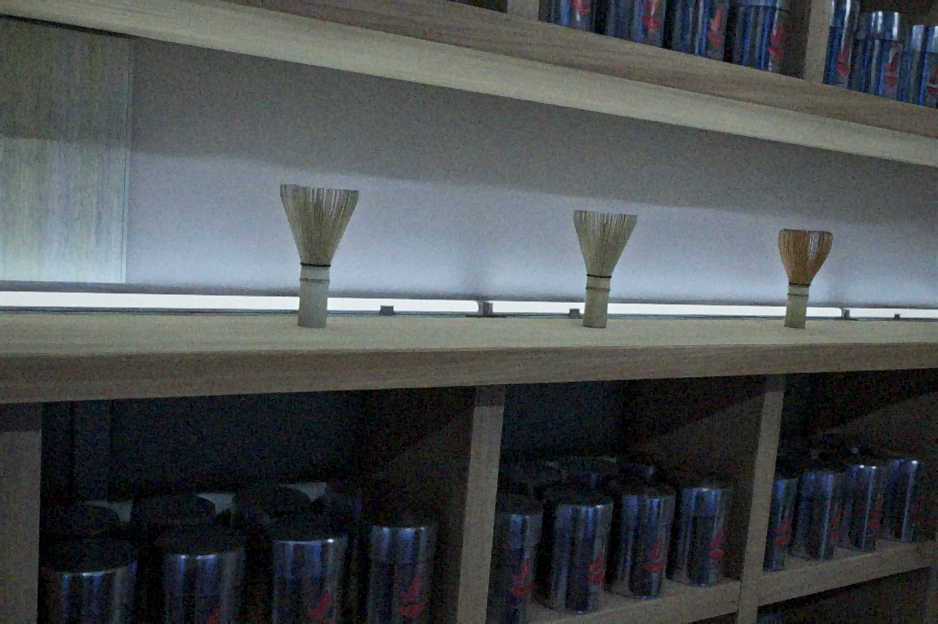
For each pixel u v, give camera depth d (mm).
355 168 822
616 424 1112
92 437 780
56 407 768
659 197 1019
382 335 708
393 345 662
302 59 760
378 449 895
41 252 691
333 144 808
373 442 904
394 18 605
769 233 1122
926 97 1020
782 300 1153
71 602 605
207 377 573
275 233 792
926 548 1134
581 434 1085
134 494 817
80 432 774
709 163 1052
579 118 946
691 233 1053
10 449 566
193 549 657
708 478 956
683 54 742
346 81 806
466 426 755
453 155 874
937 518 1140
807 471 1028
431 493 804
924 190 1277
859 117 869
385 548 737
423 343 684
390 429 873
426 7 616
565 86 792
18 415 565
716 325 987
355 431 925
